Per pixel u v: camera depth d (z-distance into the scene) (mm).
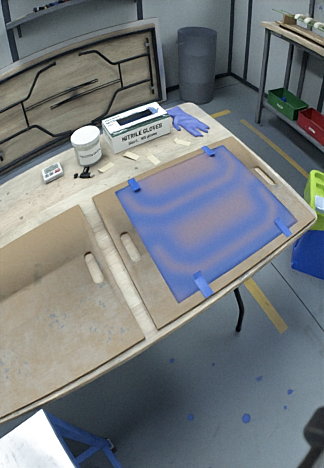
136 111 1051
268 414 1097
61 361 568
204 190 861
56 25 1876
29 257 739
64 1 1630
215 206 820
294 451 965
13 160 2241
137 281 686
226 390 1192
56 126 2323
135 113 1044
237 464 974
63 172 965
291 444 989
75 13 1896
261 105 2369
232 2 2535
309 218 781
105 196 865
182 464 998
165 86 2862
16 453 420
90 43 2056
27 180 956
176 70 2802
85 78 2241
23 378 538
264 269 1571
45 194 903
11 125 2079
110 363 576
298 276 1525
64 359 571
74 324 622
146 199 848
